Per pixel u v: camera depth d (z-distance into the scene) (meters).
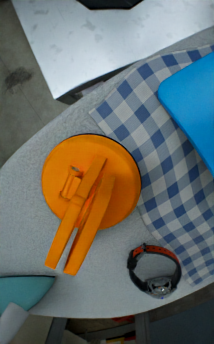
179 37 0.274
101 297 0.264
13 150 1.092
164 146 0.188
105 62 0.298
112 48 0.289
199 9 0.248
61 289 0.263
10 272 0.261
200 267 0.237
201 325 0.896
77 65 0.301
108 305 0.272
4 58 0.908
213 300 1.027
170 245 0.223
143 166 0.195
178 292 0.257
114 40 0.284
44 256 0.241
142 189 0.202
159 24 0.268
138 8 0.258
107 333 1.605
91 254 0.235
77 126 0.187
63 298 0.272
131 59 0.294
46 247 0.236
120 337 1.436
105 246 0.229
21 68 0.933
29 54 0.905
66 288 0.261
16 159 0.200
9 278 0.249
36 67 0.932
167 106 0.160
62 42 0.286
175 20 0.262
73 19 0.270
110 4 0.251
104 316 0.285
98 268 0.242
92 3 0.251
